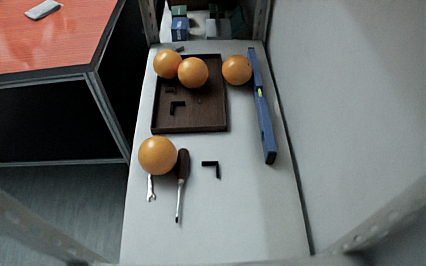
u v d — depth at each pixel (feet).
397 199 0.980
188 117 2.626
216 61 3.077
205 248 1.989
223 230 2.062
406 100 0.971
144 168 2.136
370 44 1.176
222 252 1.973
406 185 0.998
